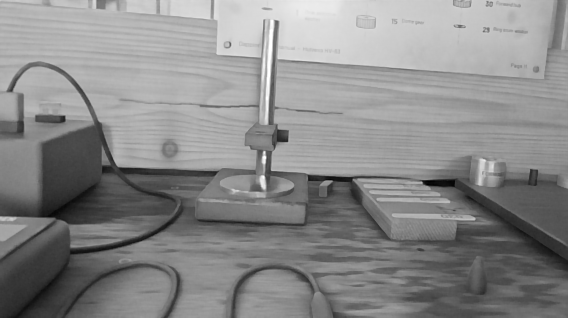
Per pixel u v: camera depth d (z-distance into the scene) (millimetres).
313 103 589
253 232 400
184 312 265
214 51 565
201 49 562
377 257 365
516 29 606
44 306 260
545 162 642
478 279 313
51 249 277
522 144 634
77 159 443
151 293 283
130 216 417
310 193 540
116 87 556
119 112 560
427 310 287
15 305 239
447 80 608
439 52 597
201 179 567
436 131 615
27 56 538
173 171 685
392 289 312
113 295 278
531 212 454
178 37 557
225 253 351
